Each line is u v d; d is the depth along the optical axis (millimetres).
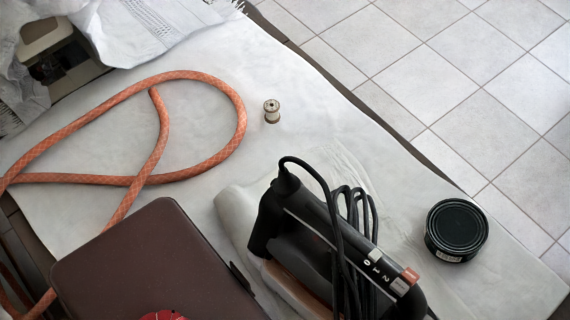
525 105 1943
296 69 1037
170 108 1000
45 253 867
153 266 734
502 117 1918
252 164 939
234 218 864
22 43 925
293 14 2180
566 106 1939
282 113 989
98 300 711
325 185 670
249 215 866
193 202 905
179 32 1080
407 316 671
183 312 703
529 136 1877
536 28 2132
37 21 916
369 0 2214
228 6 1112
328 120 979
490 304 809
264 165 937
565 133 1881
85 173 937
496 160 1832
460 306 806
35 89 972
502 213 1735
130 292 717
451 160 1836
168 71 1026
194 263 736
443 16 2165
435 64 2041
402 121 1917
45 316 1507
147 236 756
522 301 809
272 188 751
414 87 1989
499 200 1758
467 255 821
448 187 909
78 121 965
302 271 755
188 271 731
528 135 1879
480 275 833
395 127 1905
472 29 2129
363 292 719
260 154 948
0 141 974
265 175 920
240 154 949
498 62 2044
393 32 2124
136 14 1115
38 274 1663
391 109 1943
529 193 1767
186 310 704
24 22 839
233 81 1028
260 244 794
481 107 1941
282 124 977
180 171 917
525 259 842
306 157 938
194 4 1127
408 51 2075
